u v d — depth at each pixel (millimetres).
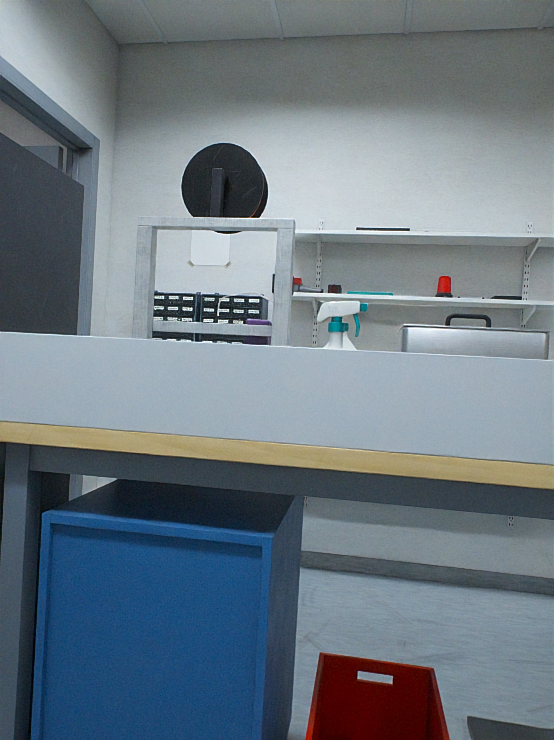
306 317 2851
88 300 2811
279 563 1127
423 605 2463
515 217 2684
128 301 3006
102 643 1084
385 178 2782
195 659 1054
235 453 986
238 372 984
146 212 2986
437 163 2741
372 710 1462
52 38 2403
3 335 1057
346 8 2586
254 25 2757
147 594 1069
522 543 2689
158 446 1009
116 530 1078
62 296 1464
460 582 2726
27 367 1049
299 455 967
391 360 941
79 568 1091
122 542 1076
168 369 1005
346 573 2789
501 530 2704
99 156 2862
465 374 922
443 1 2500
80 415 1033
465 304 2617
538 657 2067
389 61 2775
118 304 3015
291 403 969
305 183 2847
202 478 1042
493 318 2703
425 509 2762
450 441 926
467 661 2009
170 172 2962
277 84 2866
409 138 2762
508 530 2699
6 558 1103
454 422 925
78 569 1092
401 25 2692
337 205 2821
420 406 934
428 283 2752
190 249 2948
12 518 1101
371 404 947
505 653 2082
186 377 999
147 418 1012
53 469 1091
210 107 2924
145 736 1071
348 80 2808
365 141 2796
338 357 955
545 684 1889
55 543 1099
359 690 1467
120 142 3007
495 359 914
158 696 1067
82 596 1091
